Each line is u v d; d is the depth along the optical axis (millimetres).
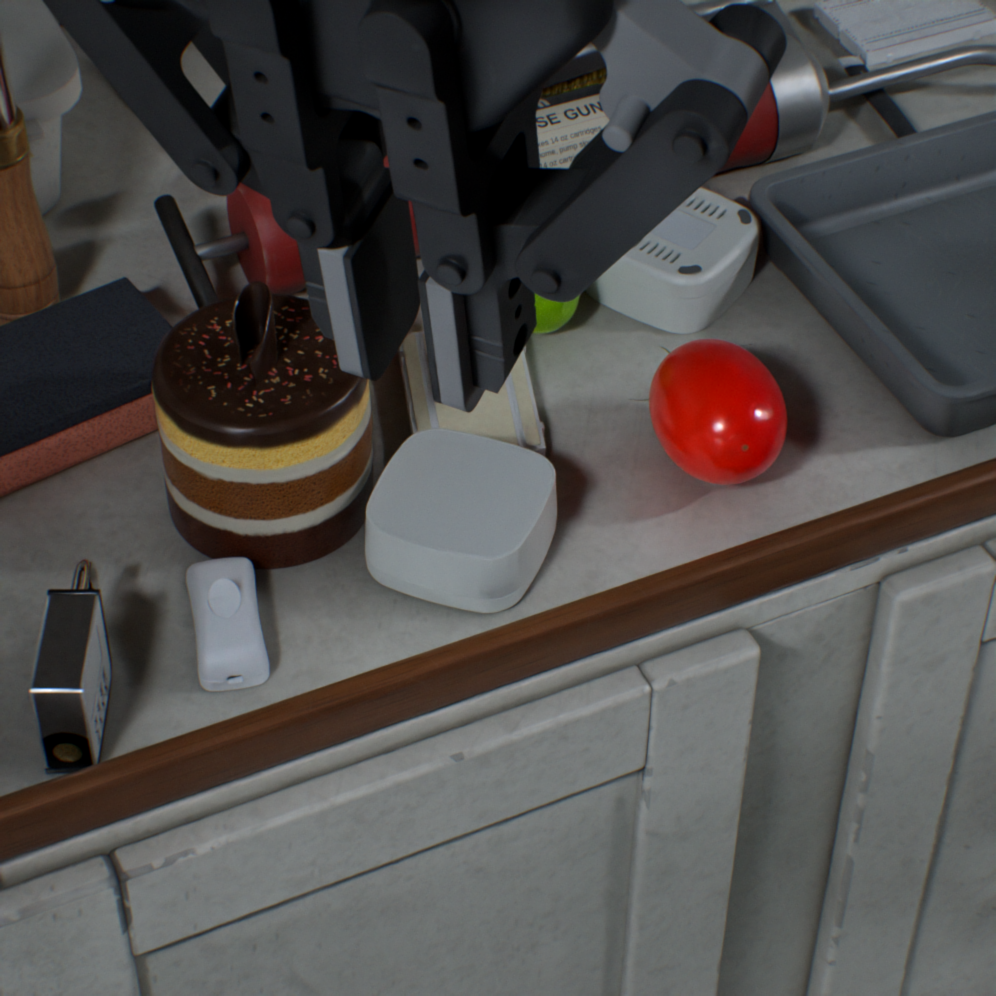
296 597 880
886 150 1044
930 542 906
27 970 798
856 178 1045
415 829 847
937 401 928
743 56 329
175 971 848
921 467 937
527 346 993
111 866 793
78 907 788
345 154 387
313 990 897
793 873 1029
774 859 1013
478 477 884
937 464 938
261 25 337
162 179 1082
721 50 329
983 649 954
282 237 980
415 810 839
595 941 968
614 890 948
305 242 390
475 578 858
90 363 935
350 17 340
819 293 994
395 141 348
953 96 1139
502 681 841
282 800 815
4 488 914
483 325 395
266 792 822
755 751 949
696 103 323
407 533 861
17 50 1019
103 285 974
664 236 1001
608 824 914
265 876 825
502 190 377
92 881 788
